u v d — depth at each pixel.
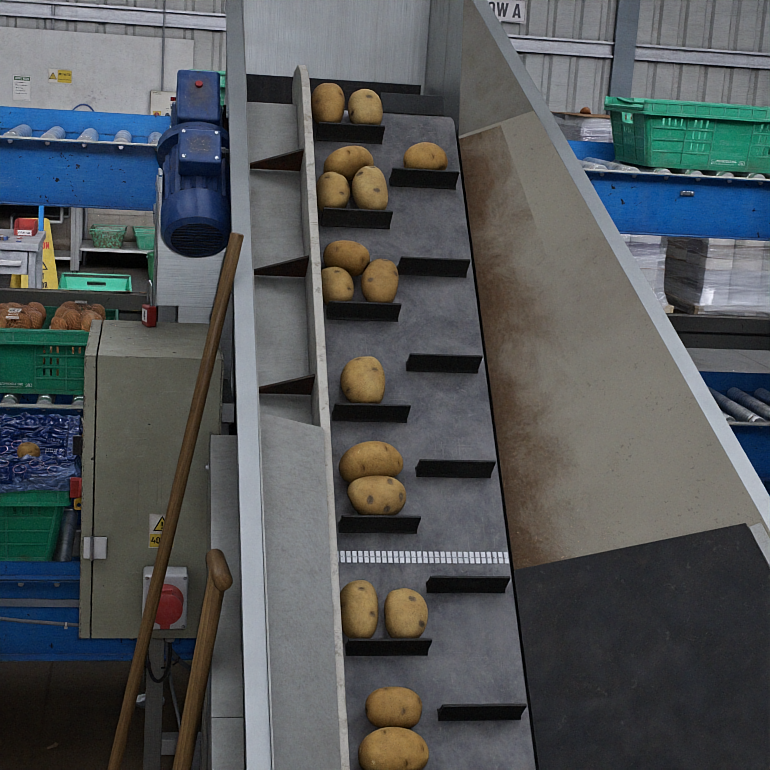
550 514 2.516
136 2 12.142
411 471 2.564
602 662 2.348
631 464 2.510
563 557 2.468
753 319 4.952
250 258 2.577
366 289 2.709
